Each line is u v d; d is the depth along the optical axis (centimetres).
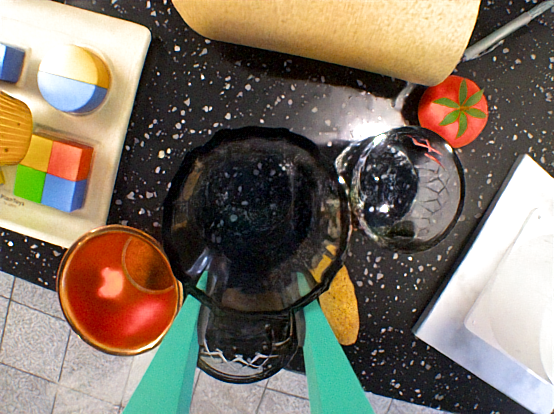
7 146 26.3
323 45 26.7
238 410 118.1
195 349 13.9
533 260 31.6
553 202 35.1
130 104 31.2
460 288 35.2
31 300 110.0
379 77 34.0
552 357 28.4
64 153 29.1
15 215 31.5
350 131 34.2
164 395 10.8
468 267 35.0
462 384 37.6
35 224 31.6
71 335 111.9
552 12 34.6
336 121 34.1
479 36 34.3
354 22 24.8
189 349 12.6
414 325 36.3
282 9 24.6
